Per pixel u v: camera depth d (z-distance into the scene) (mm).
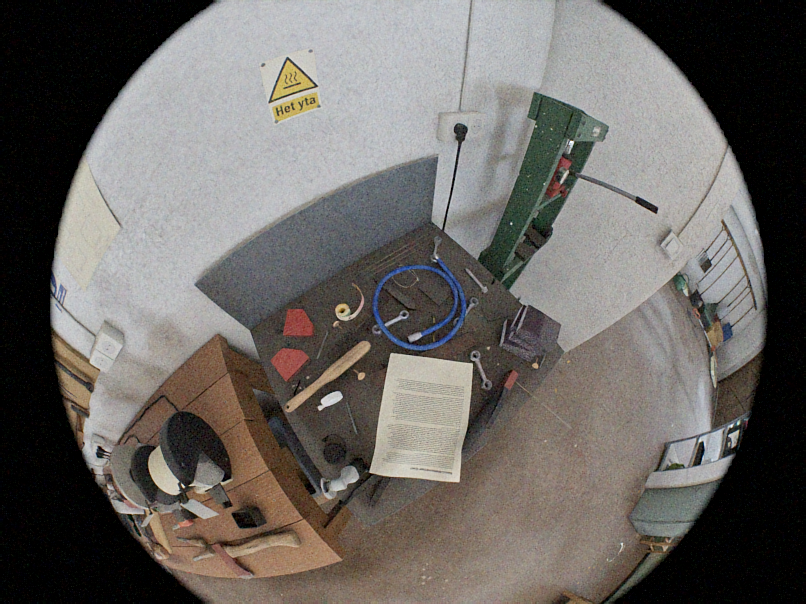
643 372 1230
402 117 416
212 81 113
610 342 1388
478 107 493
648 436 928
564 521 755
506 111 555
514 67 383
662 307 1573
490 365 542
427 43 254
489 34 252
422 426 472
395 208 625
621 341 1388
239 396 437
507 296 640
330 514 452
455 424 473
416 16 176
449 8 161
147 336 297
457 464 405
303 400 458
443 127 478
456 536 813
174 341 387
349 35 181
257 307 537
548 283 1146
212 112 162
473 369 538
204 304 418
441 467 419
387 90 335
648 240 505
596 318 938
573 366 1312
